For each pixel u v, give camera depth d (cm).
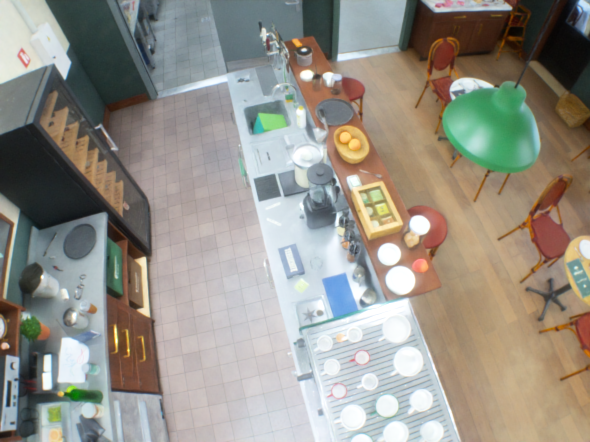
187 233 318.1
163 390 245.2
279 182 232.3
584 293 190.8
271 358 256.3
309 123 259.9
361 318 137.9
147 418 194.7
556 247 240.0
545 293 255.1
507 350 244.3
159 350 262.1
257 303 280.1
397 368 120.1
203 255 305.4
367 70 431.1
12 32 219.1
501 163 72.1
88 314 189.2
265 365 253.7
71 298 194.9
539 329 249.6
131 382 197.8
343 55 450.1
